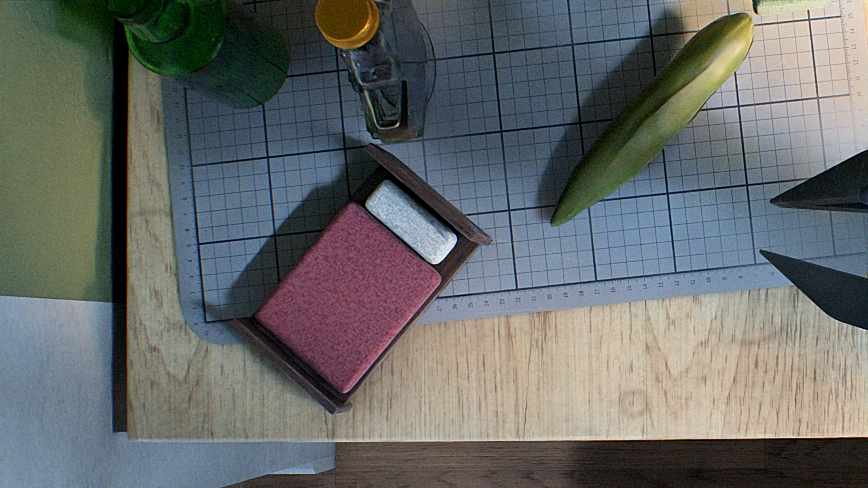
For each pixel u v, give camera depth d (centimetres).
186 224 110.0
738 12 110.5
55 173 102.4
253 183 110.1
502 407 109.8
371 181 107.9
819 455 175.5
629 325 110.0
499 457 175.5
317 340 106.3
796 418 109.8
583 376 109.9
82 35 106.9
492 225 110.0
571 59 110.4
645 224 110.0
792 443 175.6
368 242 106.5
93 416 108.1
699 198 110.0
